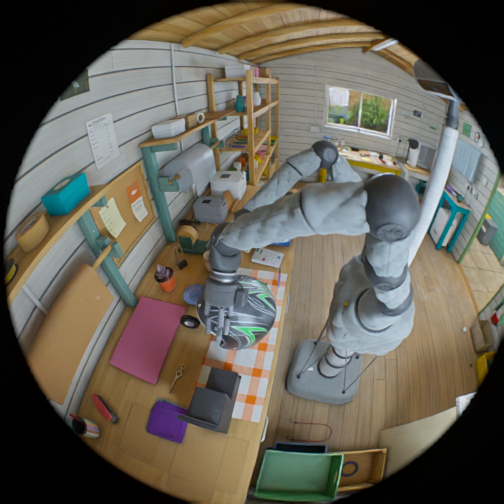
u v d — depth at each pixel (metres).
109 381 0.678
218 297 0.503
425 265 2.335
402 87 2.215
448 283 2.095
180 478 0.431
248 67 1.358
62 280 0.574
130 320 0.892
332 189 0.306
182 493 0.382
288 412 1.339
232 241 0.458
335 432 1.184
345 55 2.143
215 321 0.684
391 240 0.286
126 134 0.775
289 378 1.414
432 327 1.715
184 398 0.674
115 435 0.508
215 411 0.480
